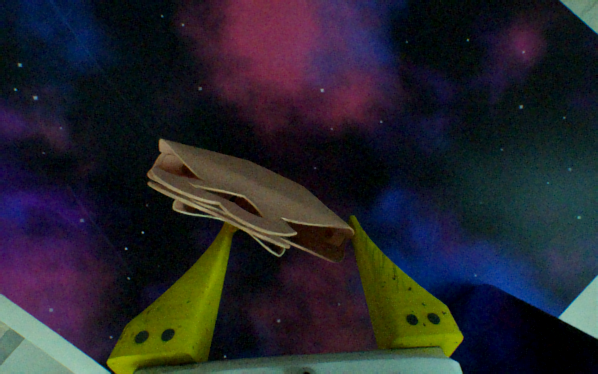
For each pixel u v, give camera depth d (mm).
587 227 216
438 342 104
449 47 208
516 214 214
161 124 206
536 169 213
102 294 210
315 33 205
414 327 101
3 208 206
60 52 202
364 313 215
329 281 213
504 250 215
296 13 204
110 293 210
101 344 212
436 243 214
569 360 132
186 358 97
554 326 149
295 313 214
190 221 209
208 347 113
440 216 213
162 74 204
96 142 205
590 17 212
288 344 215
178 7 202
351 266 213
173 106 205
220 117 206
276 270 212
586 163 214
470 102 210
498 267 216
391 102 209
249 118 207
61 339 214
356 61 207
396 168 211
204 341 108
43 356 1098
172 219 209
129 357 92
